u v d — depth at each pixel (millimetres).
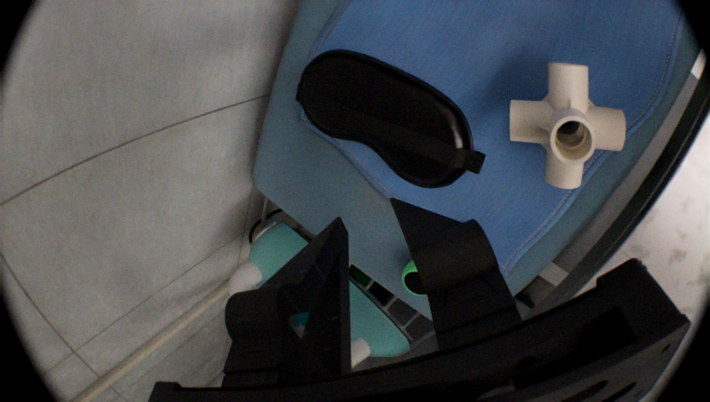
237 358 81
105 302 339
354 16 302
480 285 74
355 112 328
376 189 374
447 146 296
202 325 694
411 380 60
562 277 976
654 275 220
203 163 394
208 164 405
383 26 293
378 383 62
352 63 314
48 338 246
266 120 419
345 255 147
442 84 290
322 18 322
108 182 266
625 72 197
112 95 221
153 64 243
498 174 295
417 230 108
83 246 267
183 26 245
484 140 290
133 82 234
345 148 369
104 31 178
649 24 166
